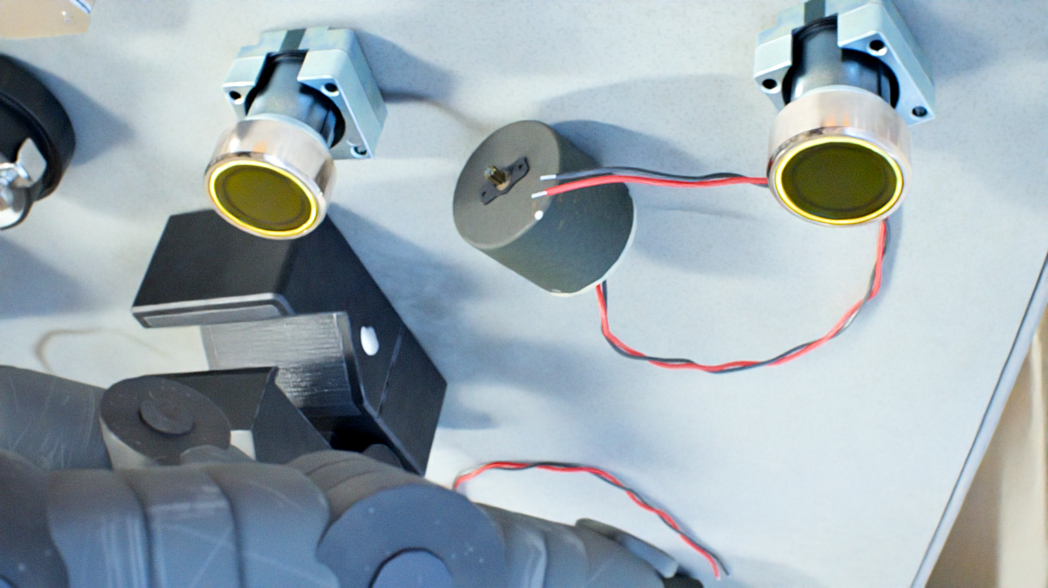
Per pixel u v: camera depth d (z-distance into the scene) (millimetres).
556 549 132
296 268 329
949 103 277
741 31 273
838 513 431
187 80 314
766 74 258
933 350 350
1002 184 294
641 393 392
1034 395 1009
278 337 360
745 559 470
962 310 334
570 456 430
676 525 454
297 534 115
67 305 410
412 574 120
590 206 289
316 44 288
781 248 327
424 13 284
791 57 256
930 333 344
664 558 141
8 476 106
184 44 304
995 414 370
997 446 1131
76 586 105
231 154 269
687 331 362
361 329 357
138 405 165
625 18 275
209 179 276
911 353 353
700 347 367
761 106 289
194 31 300
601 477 432
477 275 358
